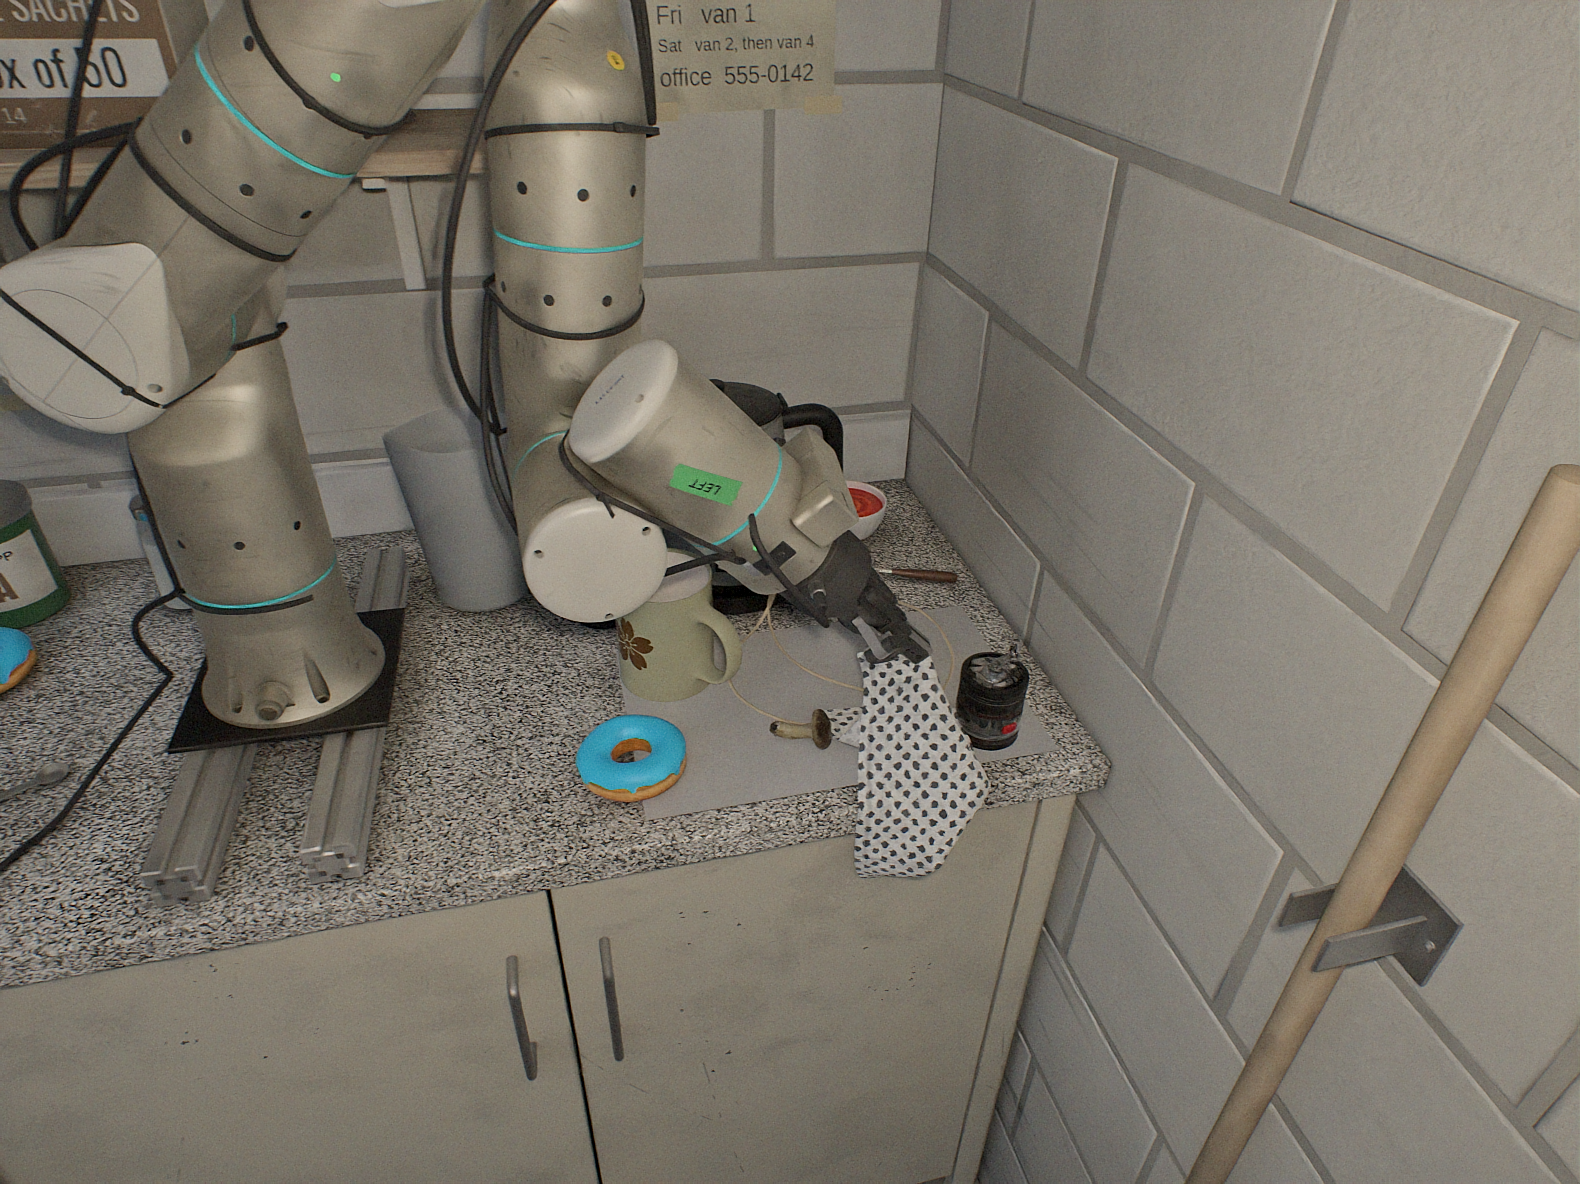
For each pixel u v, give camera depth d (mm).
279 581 839
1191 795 833
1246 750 756
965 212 1117
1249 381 704
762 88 1089
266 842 842
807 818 878
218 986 843
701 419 658
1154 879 905
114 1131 914
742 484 686
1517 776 538
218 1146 964
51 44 789
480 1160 1089
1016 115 980
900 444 1366
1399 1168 658
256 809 872
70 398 658
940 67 1127
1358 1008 676
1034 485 1037
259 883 807
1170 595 830
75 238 626
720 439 669
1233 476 733
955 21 1080
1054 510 1002
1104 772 943
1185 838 849
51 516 1142
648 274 1176
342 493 1211
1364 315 600
